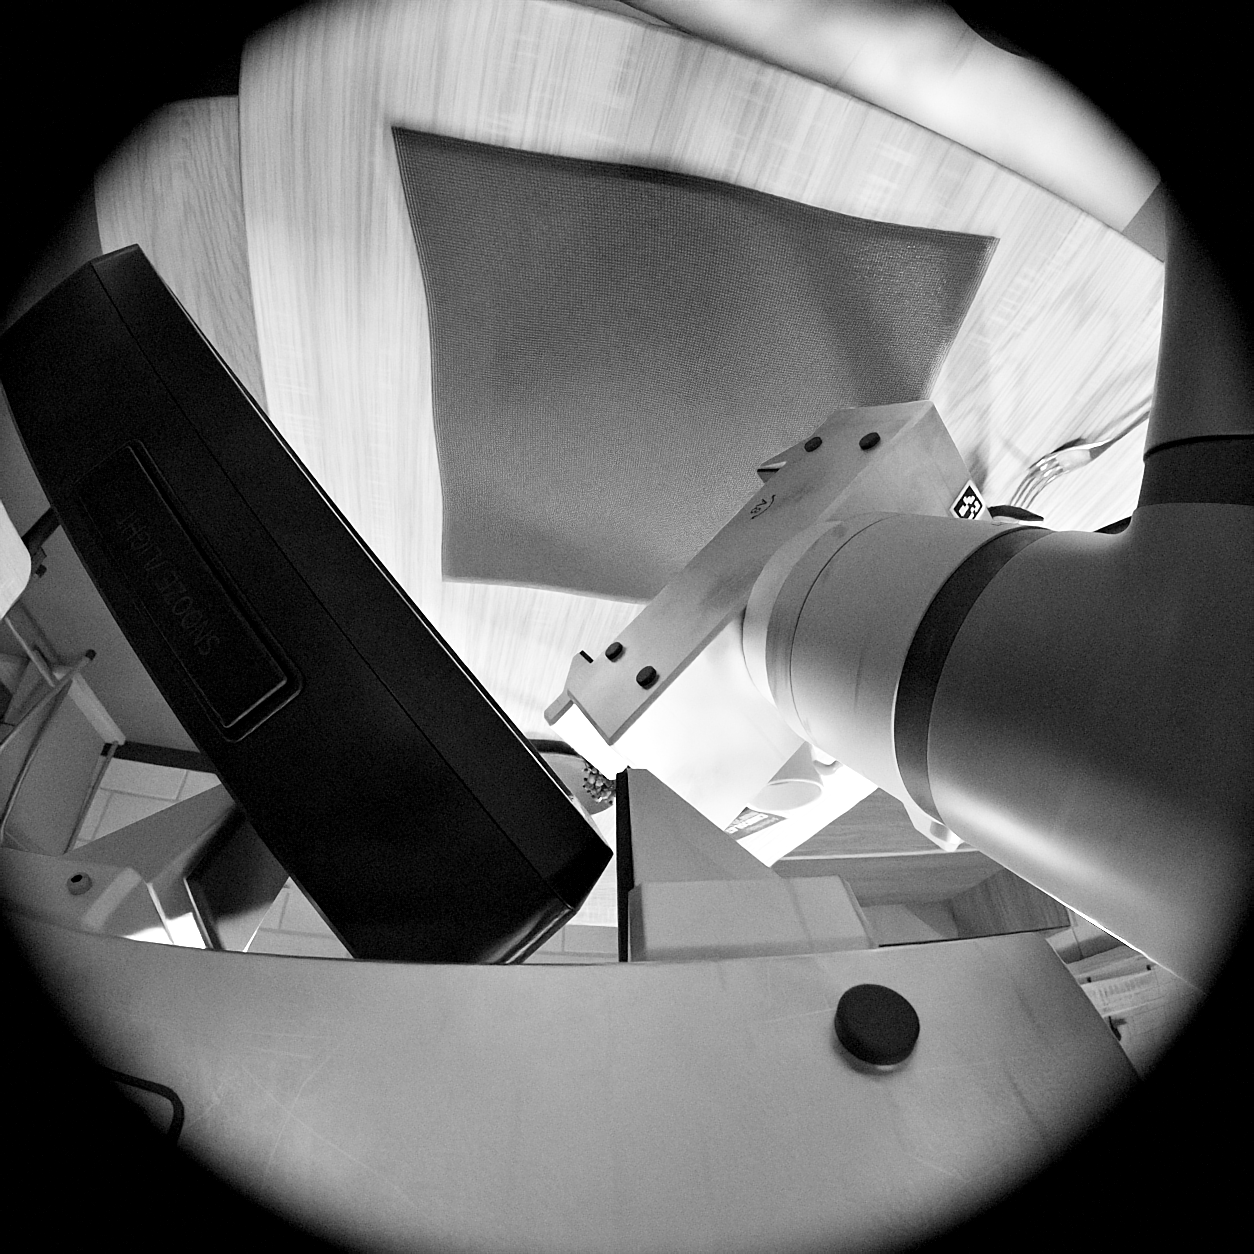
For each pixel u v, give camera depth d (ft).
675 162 0.859
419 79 0.757
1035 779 0.261
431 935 0.254
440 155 0.834
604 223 0.921
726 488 1.337
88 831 6.421
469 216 0.904
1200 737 0.198
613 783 1.760
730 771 0.548
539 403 1.170
